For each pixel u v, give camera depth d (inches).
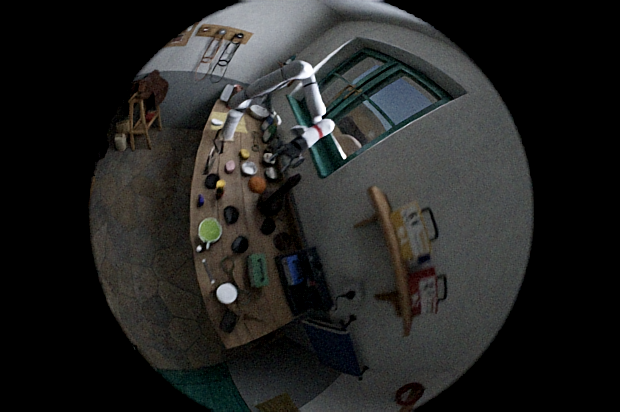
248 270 21.37
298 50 28.42
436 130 10.48
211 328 27.09
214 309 14.17
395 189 16.42
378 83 18.26
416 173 13.96
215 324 12.80
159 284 20.37
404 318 9.02
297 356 29.06
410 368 8.26
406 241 11.70
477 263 6.74
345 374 16.68
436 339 7.91
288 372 20.42
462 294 7.53
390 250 11.19
